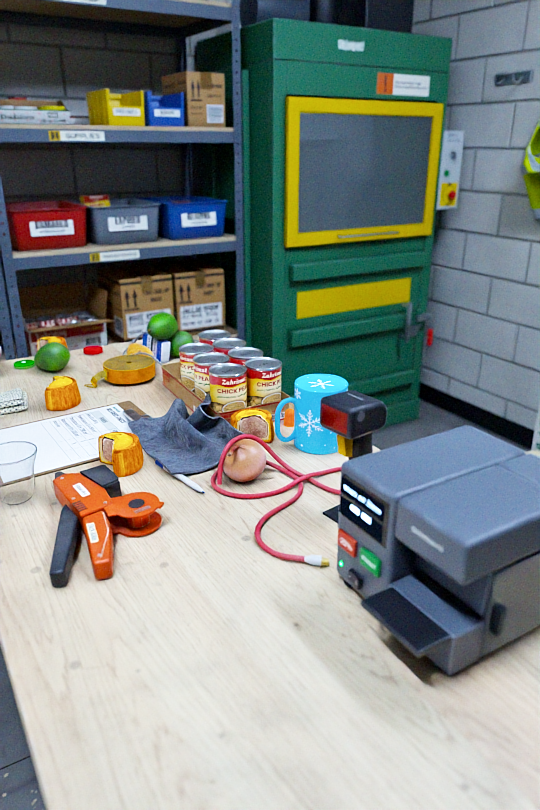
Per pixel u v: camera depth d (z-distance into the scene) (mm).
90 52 2732
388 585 713
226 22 2517
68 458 1108
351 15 2848
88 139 2323
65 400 1309
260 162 2646
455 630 638
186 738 590
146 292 2717
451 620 652
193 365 1322
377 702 629
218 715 614
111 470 1075
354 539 749
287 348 2907
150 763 566
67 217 2411
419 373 3417
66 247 2455
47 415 1293
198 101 2511
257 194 2716
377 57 2653
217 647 697
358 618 740
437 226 3423
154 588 790
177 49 2897
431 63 2803
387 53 2671
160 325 1562
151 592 783
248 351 1336
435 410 3630
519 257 3016
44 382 1472
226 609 754
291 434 1141
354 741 588
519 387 3164
